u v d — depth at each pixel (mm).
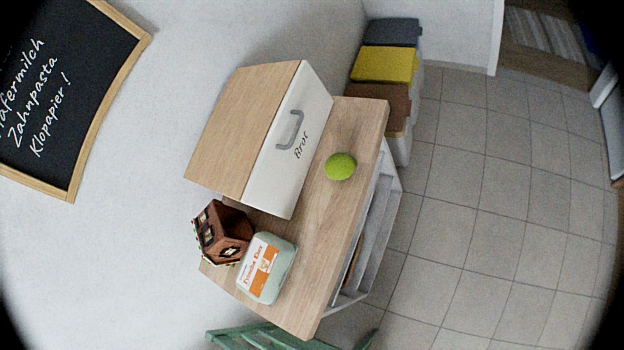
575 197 764
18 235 207
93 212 376
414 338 1021
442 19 1054
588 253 624
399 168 1381
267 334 751
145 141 467
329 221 530
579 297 578
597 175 682
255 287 477
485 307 898
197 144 564
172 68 474
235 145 491
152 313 529
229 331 653
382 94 1050
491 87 1219
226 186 464
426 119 1389
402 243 1239
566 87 894
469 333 887
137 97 421
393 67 1070
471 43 1103
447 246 1117
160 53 433
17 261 198
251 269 496
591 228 649
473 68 1278
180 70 494
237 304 854
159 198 529
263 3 635
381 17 1261
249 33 634
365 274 1192
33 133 222
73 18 217
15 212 202
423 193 1270
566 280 671
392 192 1270
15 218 202
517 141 1058
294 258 530
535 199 921
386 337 1091
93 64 300
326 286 484
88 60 286
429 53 1385
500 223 1003
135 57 373
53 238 286
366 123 565
